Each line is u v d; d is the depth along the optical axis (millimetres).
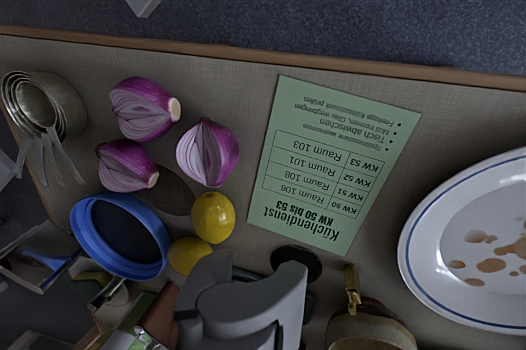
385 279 365
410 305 375
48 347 2860
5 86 333
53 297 2448
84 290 523
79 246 492
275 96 282
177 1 949
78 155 407
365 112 266
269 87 281
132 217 437
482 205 277
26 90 334
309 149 301
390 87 251
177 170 369
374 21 826
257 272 428
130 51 303
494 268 307
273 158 319
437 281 328
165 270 493
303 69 264
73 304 2406
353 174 302
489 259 303
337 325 345
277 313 177
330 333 350
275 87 279
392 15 807
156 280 517
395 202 306
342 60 252
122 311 618
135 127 289
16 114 347
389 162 284
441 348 400
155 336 428
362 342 400
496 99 234
